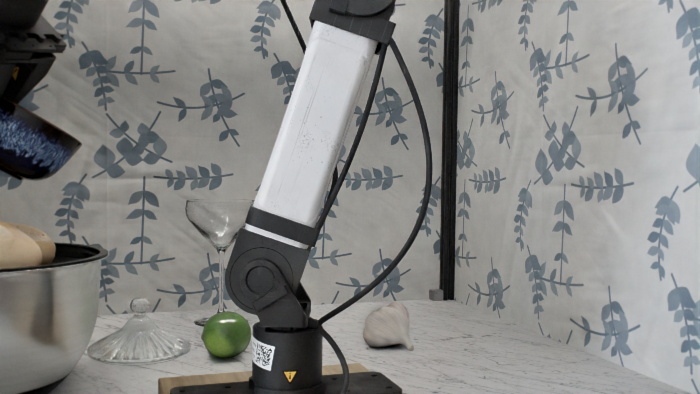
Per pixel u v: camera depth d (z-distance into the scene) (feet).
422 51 4.183
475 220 3.999
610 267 2.935
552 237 3.314
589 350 3.063
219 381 2.400
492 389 2.549
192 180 3.819
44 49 2.261
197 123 3.815
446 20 4.194
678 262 2.588
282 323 2.072
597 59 3.010
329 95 2.102
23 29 2.230
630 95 2.822
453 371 2.768
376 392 2.195
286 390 2.108
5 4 2.160
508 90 3.671
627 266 2.840
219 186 3.864
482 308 3.927
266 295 2.055
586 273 3.081
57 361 2.272
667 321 2.639
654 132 2.699
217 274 3.881
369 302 4.143
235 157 3.883
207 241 3.857
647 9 2.733
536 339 3.300
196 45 3.796
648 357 2.731
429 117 4.214
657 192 2.685
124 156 3.711
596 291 3.018
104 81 3.666
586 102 3.079
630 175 2.822
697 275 2.505
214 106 3.837
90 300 2.378
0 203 3.545
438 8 4.201
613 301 2.918
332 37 2.070
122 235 3.725
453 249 4.226
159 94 3.750
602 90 2.980
